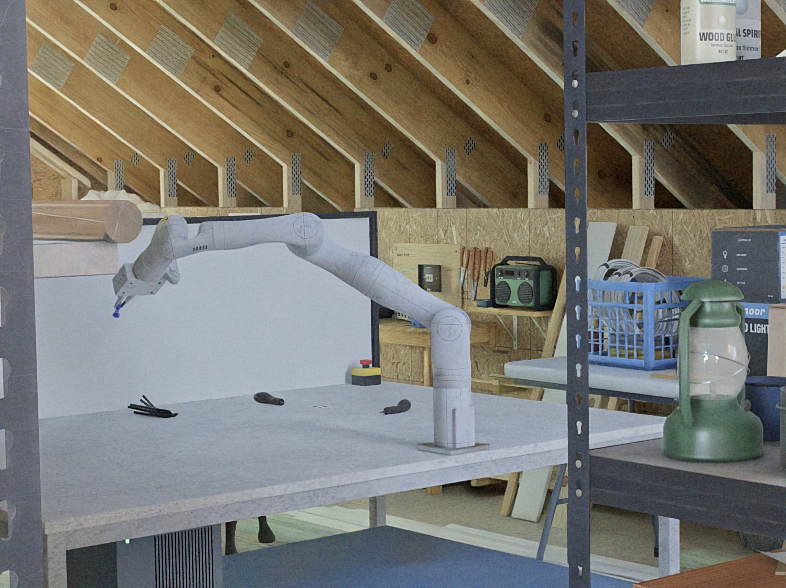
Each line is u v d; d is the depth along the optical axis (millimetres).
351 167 8812
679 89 2016
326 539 5224
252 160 9145
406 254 7795
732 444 2094
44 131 9974
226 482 3631
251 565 4887
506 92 7015
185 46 8138
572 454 2189
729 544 6106
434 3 6746
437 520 6624
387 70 7384
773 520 1941
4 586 5652
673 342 5355
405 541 5176
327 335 5307
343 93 7997
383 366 7998
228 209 8973
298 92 7831
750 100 1932
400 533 5294
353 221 5356
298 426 4442
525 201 7946
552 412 4625
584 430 2169
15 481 891
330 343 5316
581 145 2145
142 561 4164
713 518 2010
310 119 7881
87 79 9168
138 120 9380
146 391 4883
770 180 6224
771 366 4772
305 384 5258
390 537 5237
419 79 7491
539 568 4788
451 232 7555
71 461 3941
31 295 892
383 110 7380
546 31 6306
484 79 6934
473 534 6285
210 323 5018
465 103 7507
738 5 2182
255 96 8410
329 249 4050
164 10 8048
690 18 2061
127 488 3579
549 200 8046
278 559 4958
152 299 4884
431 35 6743
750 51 2203
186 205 10313
